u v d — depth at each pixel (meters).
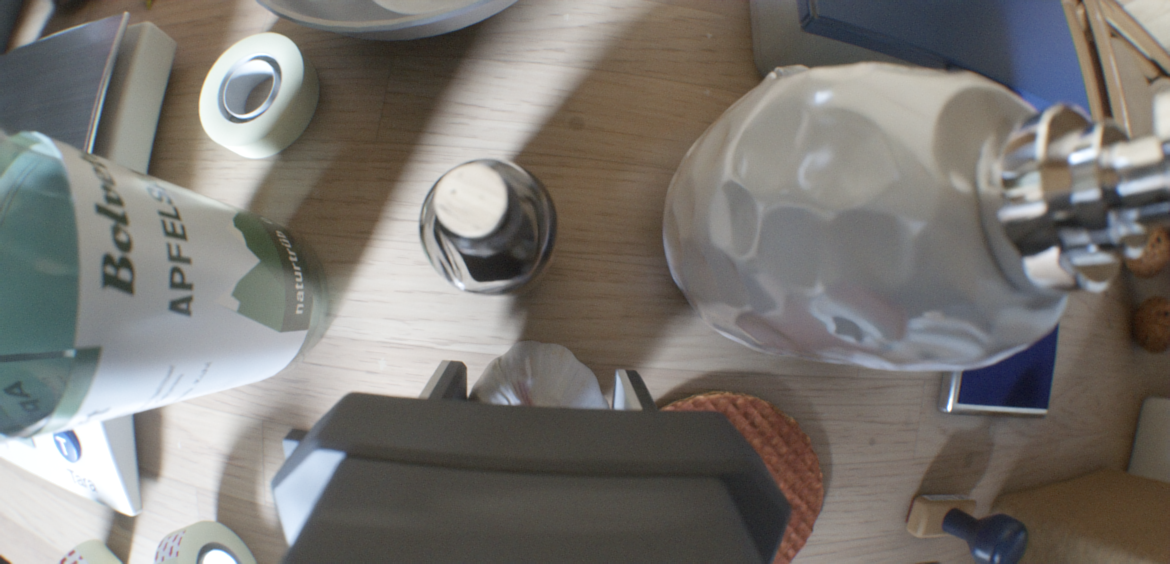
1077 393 0.234
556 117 0.212
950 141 0.071
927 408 0.221
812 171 0.096
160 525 0.187
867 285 0.089
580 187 0.212
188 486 0.190
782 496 0.105
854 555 0.215
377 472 0.091
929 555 0.219
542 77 0.213
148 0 0.194
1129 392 0.241
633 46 0.217
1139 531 0.128
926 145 0.072
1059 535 0.165
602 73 0.215
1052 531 0.171
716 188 0.131
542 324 0.208
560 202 0.211
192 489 0.190
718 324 0.182
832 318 0.107
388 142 0.206
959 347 0.084
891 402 0.219
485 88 0.211
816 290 0.104
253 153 0.193
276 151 0.200
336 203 0.203
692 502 0.091
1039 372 0.215
